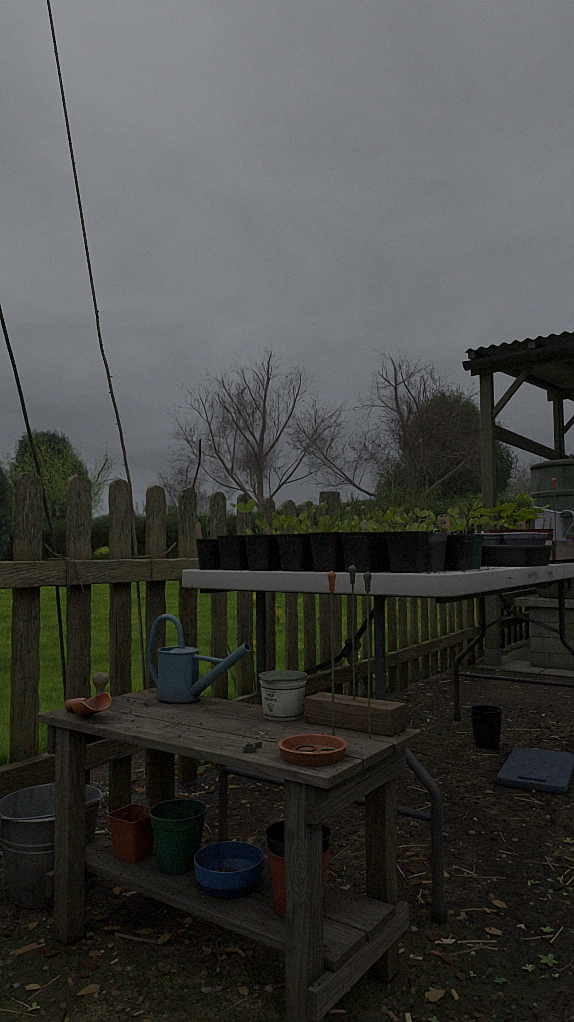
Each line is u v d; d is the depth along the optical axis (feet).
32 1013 3.865
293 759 3.576
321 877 3.560
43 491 6.198
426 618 13.308
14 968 4.282
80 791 4.653
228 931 4.679
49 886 4.617
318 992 3.391
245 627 8.495
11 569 5.670
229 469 109.826
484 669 14.638
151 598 7.172
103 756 6.402
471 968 4.247
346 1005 3.913
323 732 4.201
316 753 3.533
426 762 8.330
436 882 4.740
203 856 4.446
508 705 11.301
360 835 6.217
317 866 3.534
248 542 5.513
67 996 4.011
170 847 4.477
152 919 4.844
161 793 5.260
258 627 5.722
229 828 6.397
